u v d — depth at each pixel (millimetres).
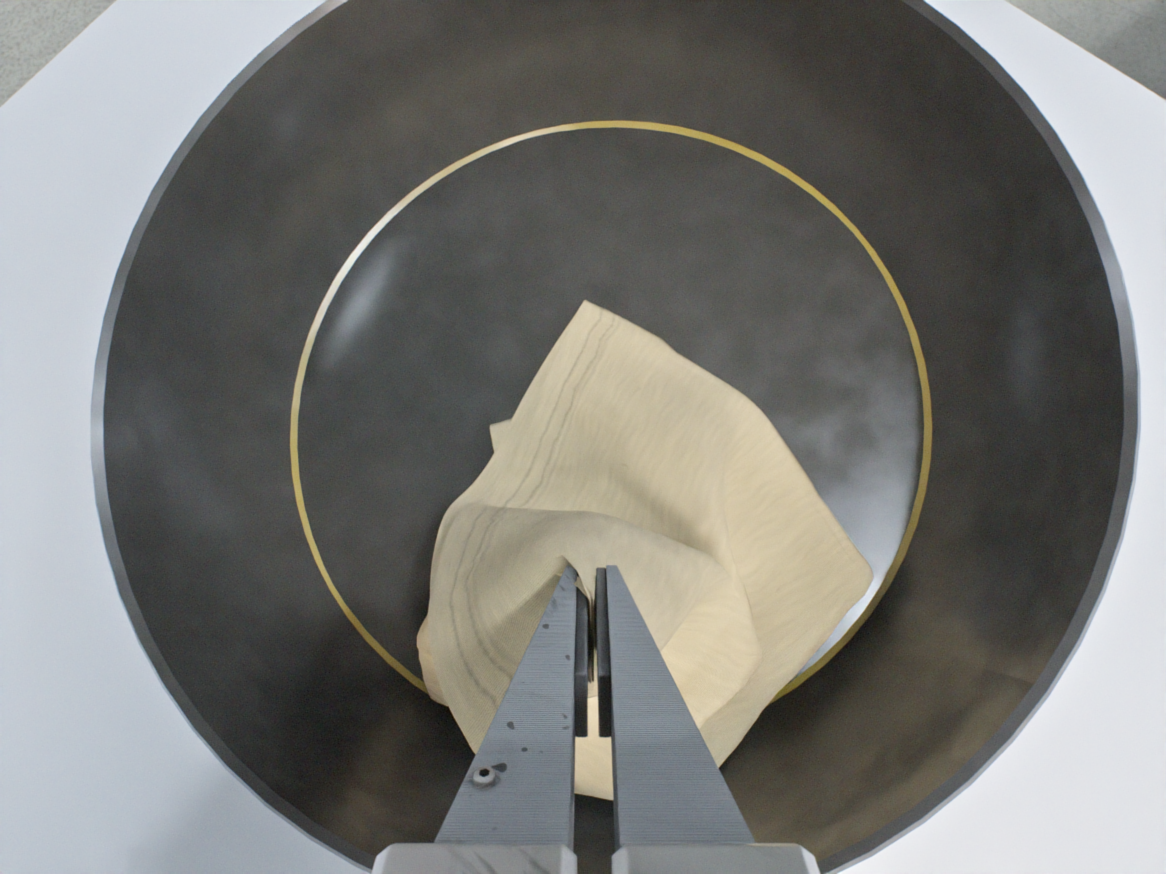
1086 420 218
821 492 286
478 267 322
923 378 290
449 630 158
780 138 309
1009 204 245
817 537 278
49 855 293
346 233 324
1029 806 260
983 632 227
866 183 295
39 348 342
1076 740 263
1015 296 252
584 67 312
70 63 375
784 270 306
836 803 211
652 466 272
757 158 318
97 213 354
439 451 306
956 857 259
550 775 85
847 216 307
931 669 237
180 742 297
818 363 297
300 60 266
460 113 320
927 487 280
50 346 342
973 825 260
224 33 369
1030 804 260
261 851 284
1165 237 297
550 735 91
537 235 322
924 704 227
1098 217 212
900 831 184
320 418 315
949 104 248
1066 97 314
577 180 325
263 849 284
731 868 69
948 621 245
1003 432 256
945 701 220
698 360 302
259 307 304
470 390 310
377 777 239
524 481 291
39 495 326
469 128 325
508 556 156
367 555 300
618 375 297
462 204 329
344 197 317
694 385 292
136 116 364
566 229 321
